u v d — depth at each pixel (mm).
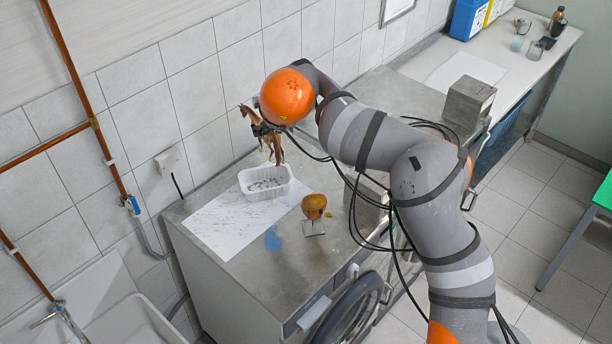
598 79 2947
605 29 2766
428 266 935
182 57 1434
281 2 1637
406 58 2562
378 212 1549
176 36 1378
